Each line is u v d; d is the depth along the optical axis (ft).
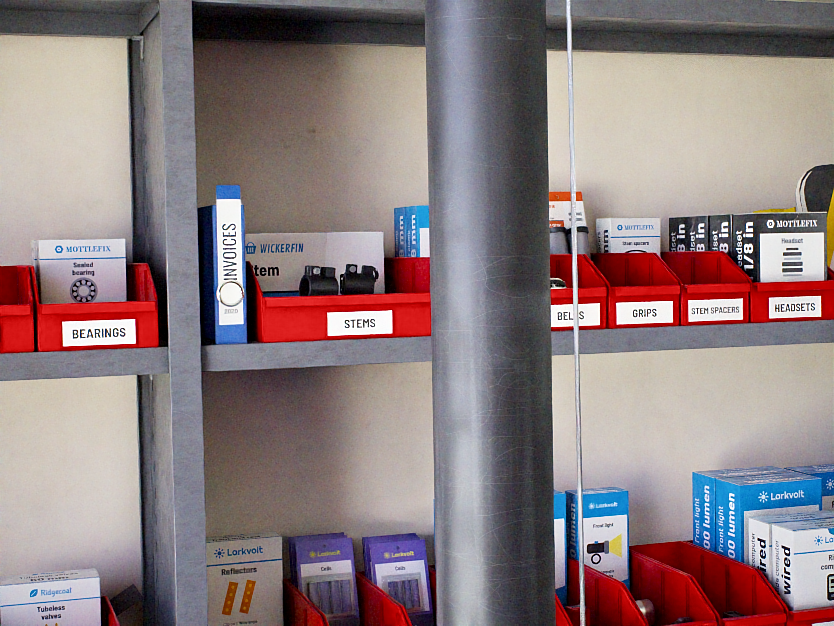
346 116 6.880
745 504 6.898
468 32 2.330
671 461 7.517
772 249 6.408
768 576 6.689
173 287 5.474
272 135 6.765
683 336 6.240
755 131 7.619
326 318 5.716
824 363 7.806
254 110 6.733
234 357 5.595
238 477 6.763
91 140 6.492
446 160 2.363
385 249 6.965
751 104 7.606
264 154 6.755
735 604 6.861
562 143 7.254
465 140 2.340
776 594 6.547
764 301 6.379
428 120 2.413
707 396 7.575
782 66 7.660
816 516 6.821
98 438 6.545
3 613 6.066
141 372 5.479
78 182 6.479
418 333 5.852
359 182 6.912
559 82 7.238
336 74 6.857
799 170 7.715
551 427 2.425
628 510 7.087
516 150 2.341
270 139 6.762
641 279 6.554
